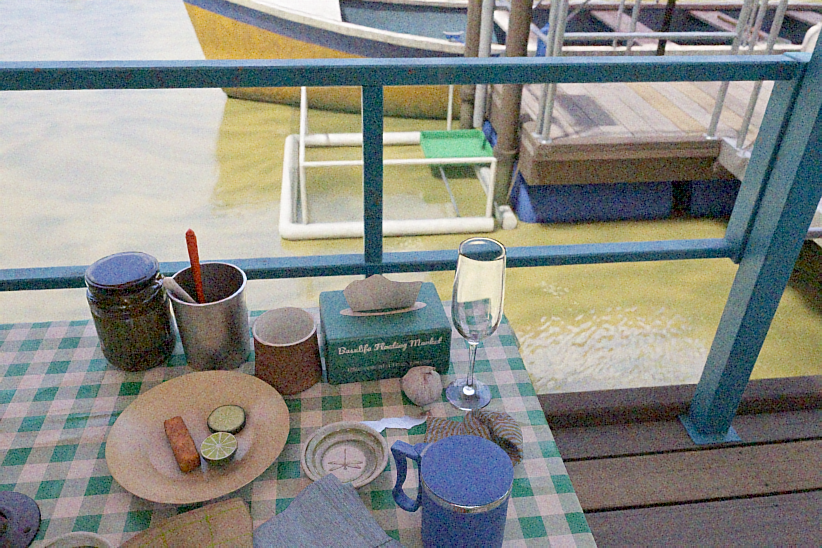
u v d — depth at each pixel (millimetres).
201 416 805
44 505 702
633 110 3952
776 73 1361
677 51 4884
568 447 1765
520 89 3446
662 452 1770
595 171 3529
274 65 1232
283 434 765
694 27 6341
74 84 1201
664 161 3549
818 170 1387
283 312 866
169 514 697
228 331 845
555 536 687
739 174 3358
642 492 1648
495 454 642
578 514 710
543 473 755
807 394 1890
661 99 4129
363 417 819
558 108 3942
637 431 1819
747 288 1567
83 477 733
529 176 3504
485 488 606
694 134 3655
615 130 3674
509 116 3515
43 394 836
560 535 689
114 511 698
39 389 843
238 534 647
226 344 854
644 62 1317
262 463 731
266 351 813
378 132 1327
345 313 866
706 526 1574
